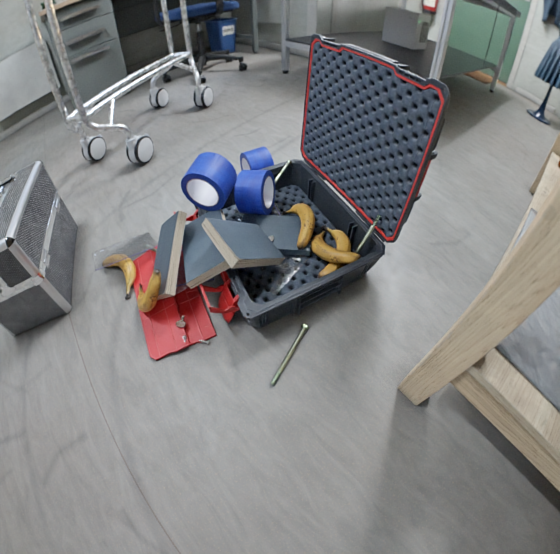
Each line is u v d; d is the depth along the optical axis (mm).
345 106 591
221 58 1662
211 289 600
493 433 458
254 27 1878
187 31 1084
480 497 387
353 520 392
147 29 1852
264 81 1551
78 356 561
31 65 1330
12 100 1374
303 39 1455
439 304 646
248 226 649
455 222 816
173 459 452
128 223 817
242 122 1191
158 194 896
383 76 463
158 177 955
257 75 1636
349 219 710
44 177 622
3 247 418
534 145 1258
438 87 372
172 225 612
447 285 678
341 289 647
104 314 630
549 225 183
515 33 1713
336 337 603
